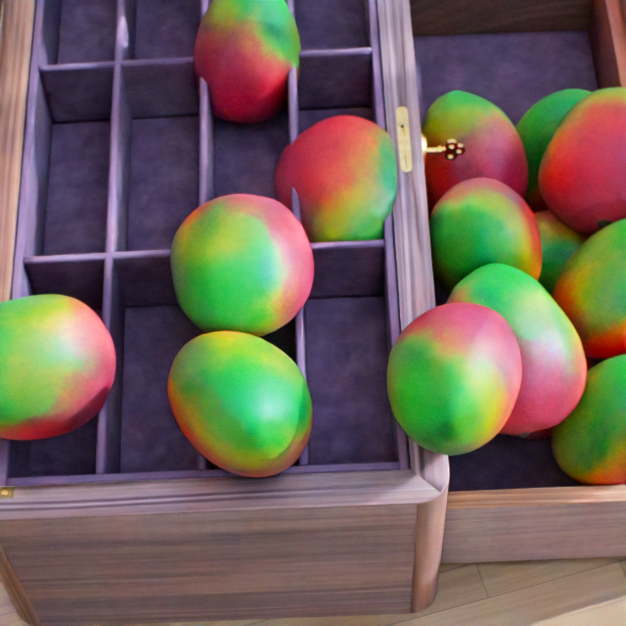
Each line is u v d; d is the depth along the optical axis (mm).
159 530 766
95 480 760
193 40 953
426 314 713
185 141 916
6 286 814
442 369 680
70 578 817
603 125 833
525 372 754
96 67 884
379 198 821
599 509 813
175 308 861
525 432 782
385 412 824
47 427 743
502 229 798
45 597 840
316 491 749
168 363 845
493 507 809
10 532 765
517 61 1022
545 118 890
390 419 822
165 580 822
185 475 758
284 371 713
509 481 880
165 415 830
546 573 878
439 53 1029
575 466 804
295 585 831
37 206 870
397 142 844
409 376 692
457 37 1034
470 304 714
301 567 810
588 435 784
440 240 816
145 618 870
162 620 873
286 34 861
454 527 830
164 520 756
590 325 815
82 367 736
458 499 810
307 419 717
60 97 906
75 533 767
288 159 842
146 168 908
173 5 967
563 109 885
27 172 850
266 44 853
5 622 881
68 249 884
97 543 778
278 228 757
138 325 858
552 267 873
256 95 872
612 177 825
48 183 907
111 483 757
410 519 760
